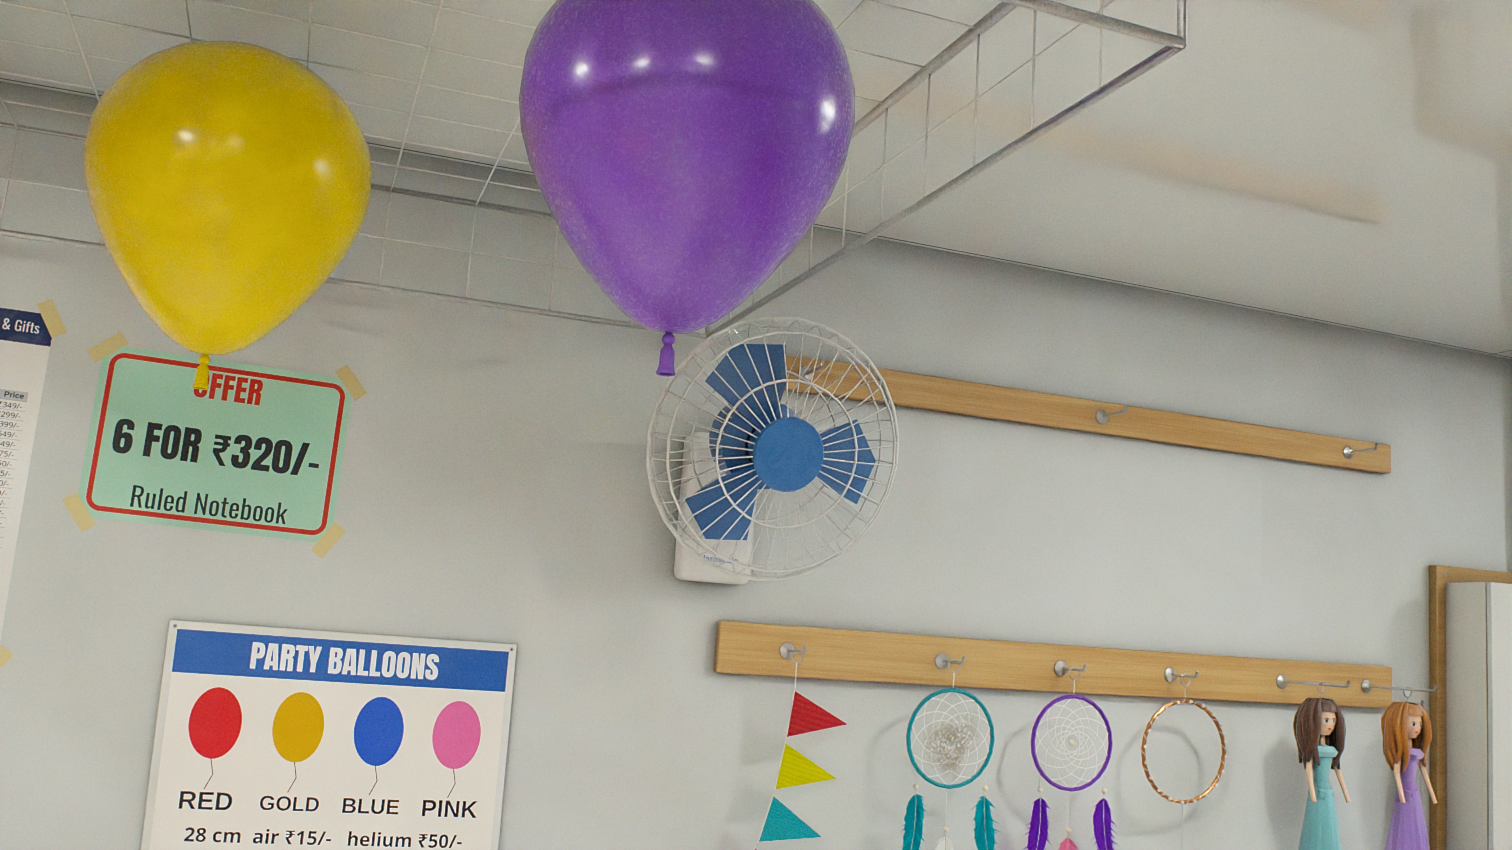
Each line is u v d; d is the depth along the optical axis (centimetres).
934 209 178.0
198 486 155.5
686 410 178.6
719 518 151.3
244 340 119.5
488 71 142.8
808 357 186.0
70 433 151.5
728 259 93.2
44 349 151.5
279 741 154.5
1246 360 213.6
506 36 133.8
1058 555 196.1
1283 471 213.3
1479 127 137.8
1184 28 82.6
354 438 162.8
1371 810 210.6
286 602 157.4
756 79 88.9
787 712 177.9
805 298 187.1
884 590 185.3
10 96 153.9
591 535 171.7
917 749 183.8
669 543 175.3
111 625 150.3
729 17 88.6
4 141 153.0
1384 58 124.1
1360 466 217.2
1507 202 158.7
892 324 191.5
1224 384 211.3
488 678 164.0
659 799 170.1
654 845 169.1
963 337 195.3
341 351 163.7
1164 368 207.5
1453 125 137.9
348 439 162.6
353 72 145.3
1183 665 199.4
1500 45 119.4
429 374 167.1
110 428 152.9
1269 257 187.7
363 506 162.1
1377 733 213.1
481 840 161.0
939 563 188.9
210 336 117.0
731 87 88.3
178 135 109.7
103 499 151.7
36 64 148.1
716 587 176.7
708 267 93.0
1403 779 200.3
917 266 194.2
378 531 162.3
